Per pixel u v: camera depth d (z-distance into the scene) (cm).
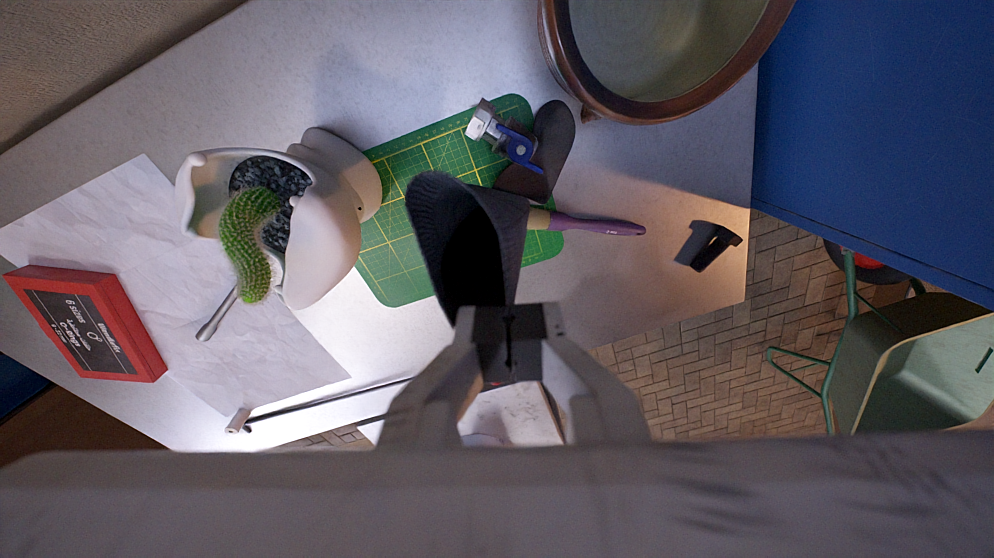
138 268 42.5
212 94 32.4
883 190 28.9
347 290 46.3
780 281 162.3
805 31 30.6
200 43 30.1
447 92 33.5
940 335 134.8
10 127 32.6
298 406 59.8
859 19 26.0
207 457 5.2
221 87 32.1
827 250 146.4
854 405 135.2
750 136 37.6
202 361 52.3
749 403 219.5
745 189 41.2
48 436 151.3
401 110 34.2
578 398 6.2
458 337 8.1
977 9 19.7
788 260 155.3
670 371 196.0
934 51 22.4
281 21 29.6
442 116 34.7
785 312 174.8
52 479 5.0
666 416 222.1
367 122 34.6
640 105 26.6
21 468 5.2
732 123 36.7
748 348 188.8
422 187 9.9
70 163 35.0
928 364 144.5
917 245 27.7
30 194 36.5
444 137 35.6
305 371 54.8
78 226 38.9
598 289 48.7
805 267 158.5
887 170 28.0
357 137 35.4
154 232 39.9
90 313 42.4
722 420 229.1
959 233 24.6
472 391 8.3
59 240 39.7
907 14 23.0
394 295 46.9
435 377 7.0
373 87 32.9
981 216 23.0
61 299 41.0
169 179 36.6
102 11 23.8
